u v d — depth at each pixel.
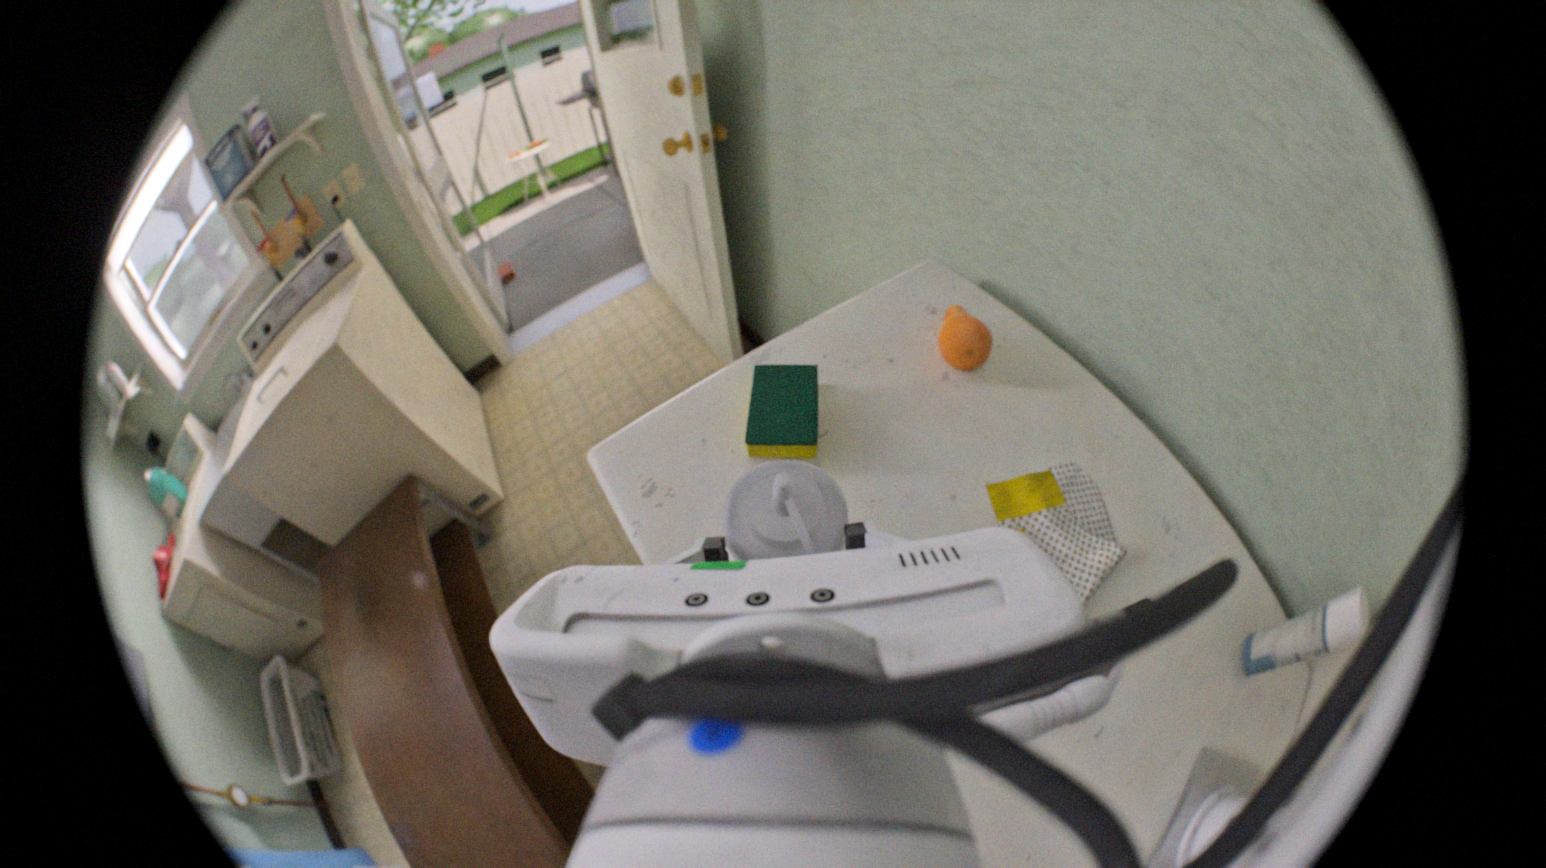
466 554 1.041
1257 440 0.278
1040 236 0.480
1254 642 0.192
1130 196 0.321
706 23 0.687
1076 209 0.403
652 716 0.058
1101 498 0.353
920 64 0.437
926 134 0.527
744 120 0.863
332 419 0.646
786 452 0.393
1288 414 0.219
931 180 0.583
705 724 0.053
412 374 0.970
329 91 0.388
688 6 0.525
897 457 0.401
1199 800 0.118
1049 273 0.503
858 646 0.089
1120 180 0.320
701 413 0.442
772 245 1.134
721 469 0.403
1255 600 0.236
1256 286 0.215
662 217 1.334
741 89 0.787
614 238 2.317
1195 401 0.366
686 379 1.604
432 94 1.828
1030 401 0.432
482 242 2.022
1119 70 0.219
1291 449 0.222
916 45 0.414
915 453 0.403
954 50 0.377
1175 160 0.236
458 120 2.451
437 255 1.164
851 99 0.589
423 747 0.482
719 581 0.137
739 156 0.983
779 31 0.574
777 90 0.707
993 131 0.431
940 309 0.524
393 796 0.371
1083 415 0.418
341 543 0.754
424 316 1.290
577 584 0.139
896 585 0.120
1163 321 0.369
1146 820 0.141
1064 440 0.400
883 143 0.608
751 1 0.549
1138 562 0.309
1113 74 0.230
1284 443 0.233
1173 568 0.296
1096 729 0.225
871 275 0.867
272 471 0.518
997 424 0.417
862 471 0.395
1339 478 0.139
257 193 0.365
